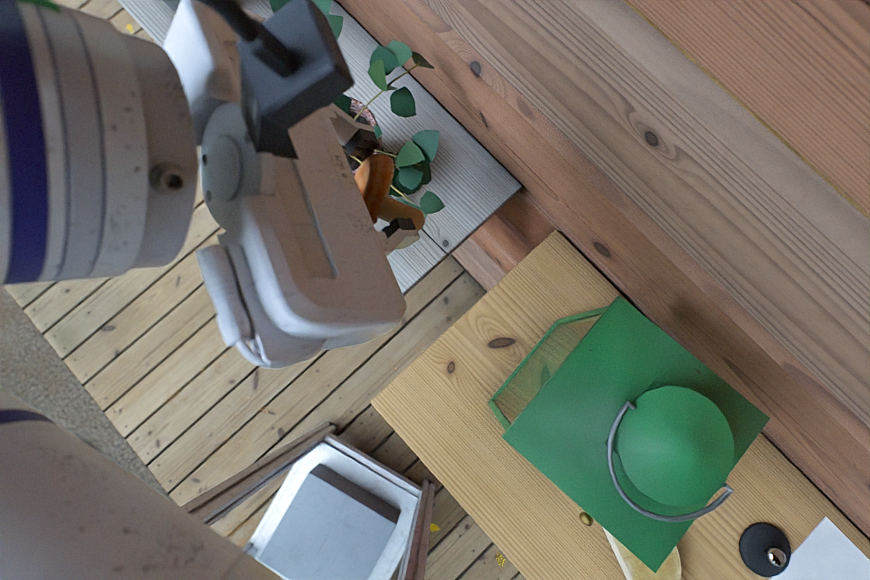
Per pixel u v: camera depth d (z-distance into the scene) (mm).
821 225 274
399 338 1480
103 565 125
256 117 175
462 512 1395
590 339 360
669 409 288
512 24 366
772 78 232
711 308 446
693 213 361
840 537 546
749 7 216
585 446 318
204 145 223
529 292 593
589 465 324
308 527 1156
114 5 1672
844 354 342
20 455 141
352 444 1428
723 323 449
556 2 311
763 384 475
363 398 1450
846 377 360
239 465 1419
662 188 368
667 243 435
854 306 300
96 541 130
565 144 451
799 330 363
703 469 280
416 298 1500
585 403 333
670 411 288
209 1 125
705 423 286
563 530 548
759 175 283
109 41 141
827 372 374
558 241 604
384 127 609
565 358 366
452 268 1515
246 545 1231
